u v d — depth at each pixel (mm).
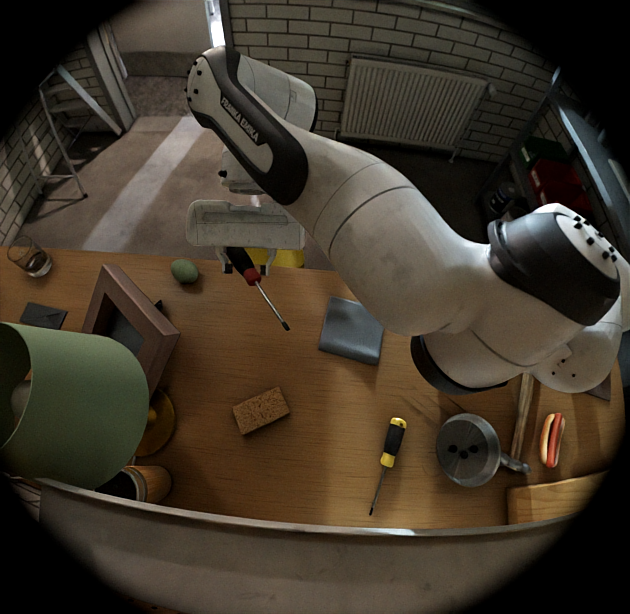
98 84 1914
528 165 1546
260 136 281
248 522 265
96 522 260
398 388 690
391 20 1500
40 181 2008
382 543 266
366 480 610
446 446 630
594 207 1451
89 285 767
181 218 1949
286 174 272
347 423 656
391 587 250
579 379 264
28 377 660
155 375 584
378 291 247
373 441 642
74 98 2000
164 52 2423
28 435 257
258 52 1736
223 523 269
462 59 1637
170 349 575
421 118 1948
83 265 791
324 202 274
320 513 582
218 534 265
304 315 755
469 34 1489
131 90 2564
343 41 1642
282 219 495
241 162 312
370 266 248
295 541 265
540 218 218
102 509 266
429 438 647
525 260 209
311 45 1680
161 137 2276
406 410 671
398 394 685
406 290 231
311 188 275
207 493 588
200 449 622
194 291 771
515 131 2019
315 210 282
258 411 632
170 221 1937
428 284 225
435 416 667
